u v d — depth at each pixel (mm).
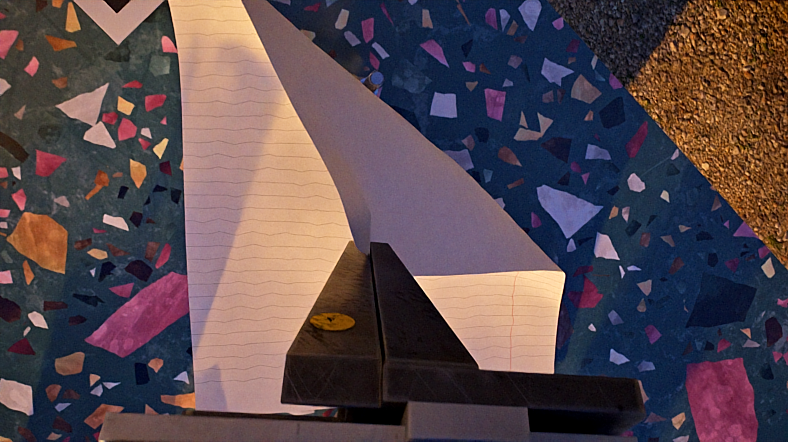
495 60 341
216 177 327
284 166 325
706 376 386
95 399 336
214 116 323
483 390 112
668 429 387
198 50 315
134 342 335
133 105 318
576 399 113
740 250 377
